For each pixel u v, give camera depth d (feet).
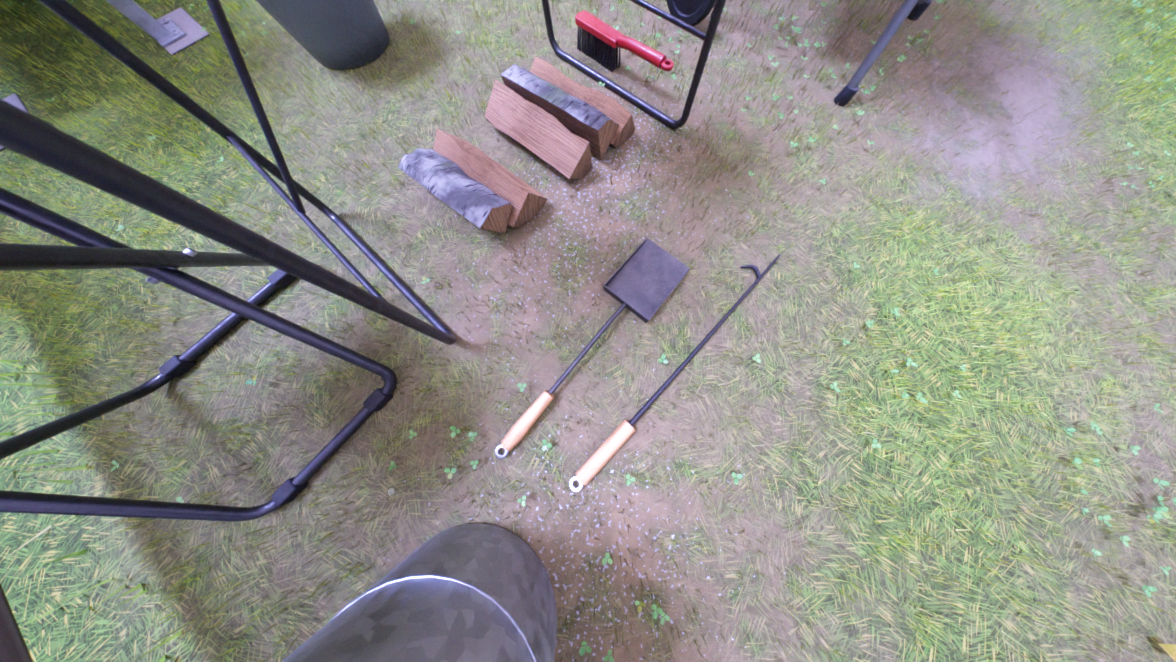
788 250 1.631
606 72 2.025
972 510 1.264
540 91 1.616
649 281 1.542
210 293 0.886
